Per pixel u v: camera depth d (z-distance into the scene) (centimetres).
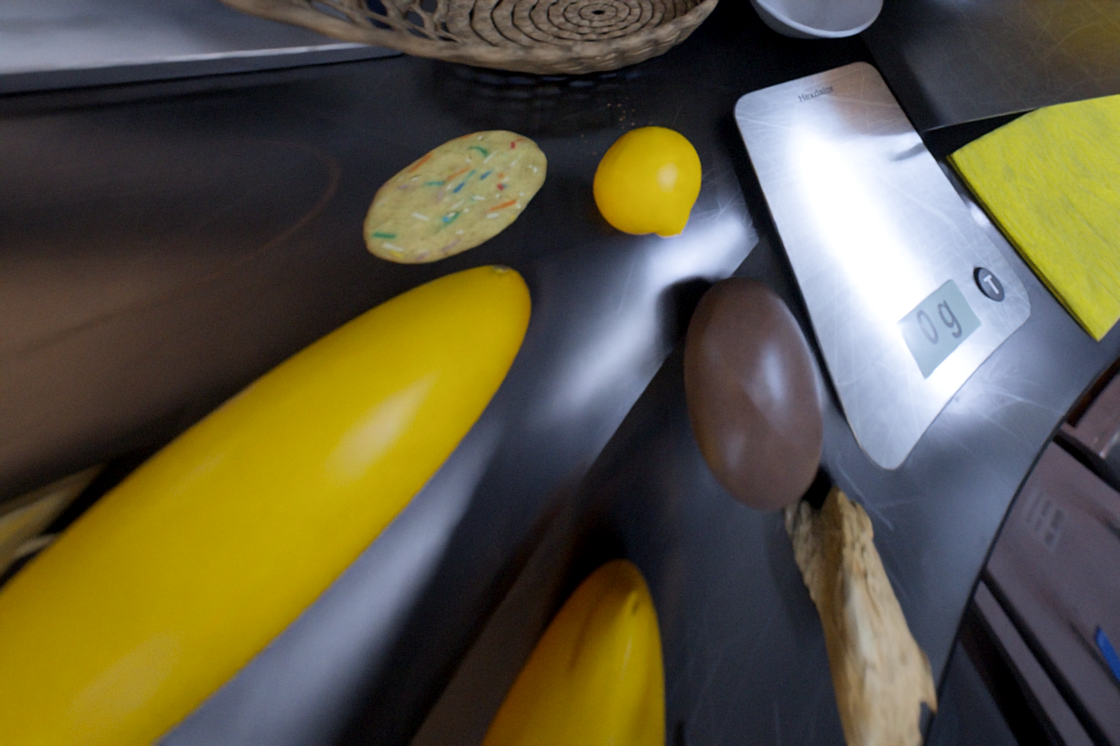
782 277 17.6
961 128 27.3
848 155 20.6
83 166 14.2
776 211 17.4
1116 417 100.0
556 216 15.8
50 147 14.3
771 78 23.8
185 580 8.1
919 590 15.0
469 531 12.4
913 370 16.2
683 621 13.0
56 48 14.4
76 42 14.5
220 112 15.2
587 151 17.5
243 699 11.4
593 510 13.0
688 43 22.9
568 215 16.0
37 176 14.0
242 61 15.4
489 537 12.5
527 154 16.0
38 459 12.1
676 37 17.1
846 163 20.3
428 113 16.5
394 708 11.6
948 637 14.9
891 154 21.7
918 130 25.8
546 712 9.7
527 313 12.4
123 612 8.0
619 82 19.9
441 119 16.5
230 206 14.2
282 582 8.6
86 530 8.6
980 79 20.3
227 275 13.5
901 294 17.5
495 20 19.0
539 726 9.6
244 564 8.3
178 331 13.0
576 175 16.9
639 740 9.9
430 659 11.8
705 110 20.8
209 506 8.3
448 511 12.4
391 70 17.0
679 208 13.3
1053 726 71.5
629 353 14.5
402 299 11.0
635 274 15.7
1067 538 83.8
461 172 14.9
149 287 13.3
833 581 12.7
